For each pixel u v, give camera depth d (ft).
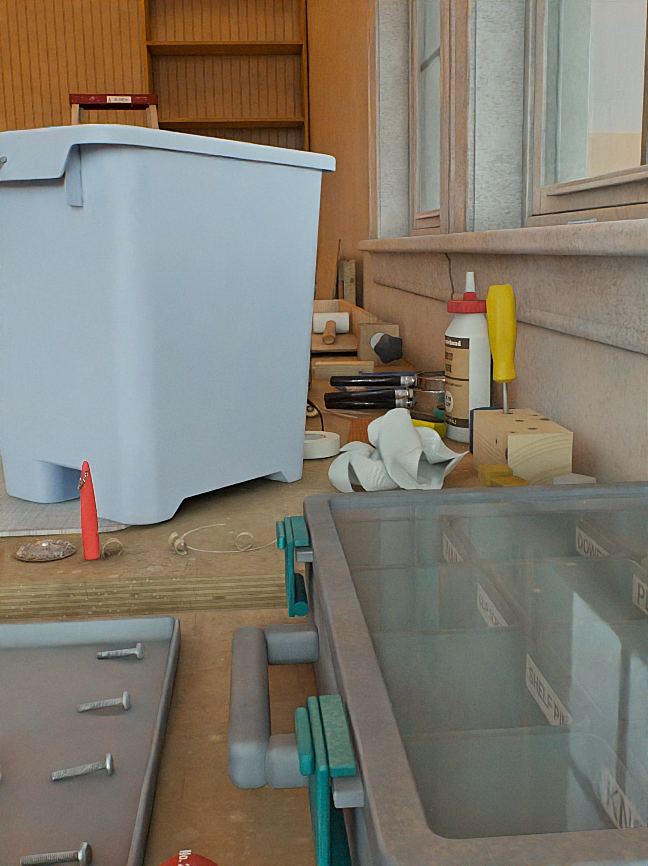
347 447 3.350
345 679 1.196
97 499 2.879
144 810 1.315
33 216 2.799
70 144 2.546
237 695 1.409
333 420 4.570
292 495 3.199
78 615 2.435
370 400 4.727
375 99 8.382
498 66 4.901
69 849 1.305
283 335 3.199
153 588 2.438
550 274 3.639
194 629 2.086
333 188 13.122
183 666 1.902
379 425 3.314
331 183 13.402
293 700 1.750
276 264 3.112
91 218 2.661
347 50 10.810
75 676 1.836
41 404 2.945
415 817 0.903
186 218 2.749
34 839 1.328
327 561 1.643
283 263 3.141
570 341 3.597
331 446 3.758
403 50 8.298
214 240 2.858
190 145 2.698
